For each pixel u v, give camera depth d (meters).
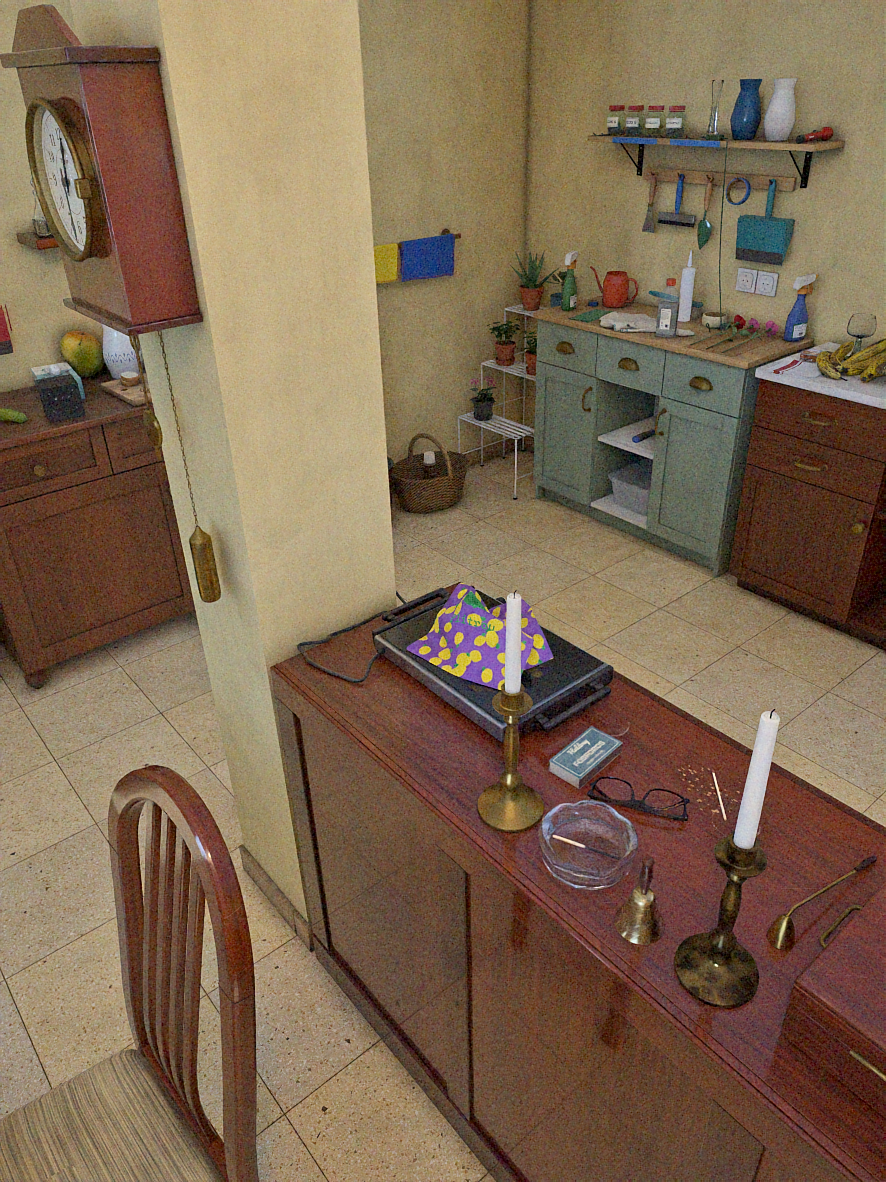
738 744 1.333
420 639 1.520
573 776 1.258
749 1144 0.917
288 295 1.323
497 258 3.987
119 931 1.201
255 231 1.251
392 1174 1.570
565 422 3.689
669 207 3.407
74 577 2.763
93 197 1.142
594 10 3.361
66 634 2.820
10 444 2.462
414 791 1.265
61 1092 1.246
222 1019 0.973
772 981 0.988
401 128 3.419
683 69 3.165
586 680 1.411
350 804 1.491
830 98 2.812
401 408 3.962
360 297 1.407
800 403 2.776
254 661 1.617
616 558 3.517
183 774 2.492
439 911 1.337
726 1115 0.931
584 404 3.567
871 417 2.613
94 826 2.327
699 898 1.089
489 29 3.502
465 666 1.434
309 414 1.430
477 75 3.548
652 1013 0.972
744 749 1.323
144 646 3.062
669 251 3.476
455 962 1.358
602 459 3.684
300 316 1.350
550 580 3.380
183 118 1.129
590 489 3.714
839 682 2.777
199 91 1.129
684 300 3.341
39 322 2.843
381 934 1.597
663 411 3.242
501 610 1.557
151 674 2.917
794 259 3.090
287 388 1.384
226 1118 1.043
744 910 1.072
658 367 3.203
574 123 3.615
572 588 3.324
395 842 1.395
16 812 2.379
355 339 1.431
